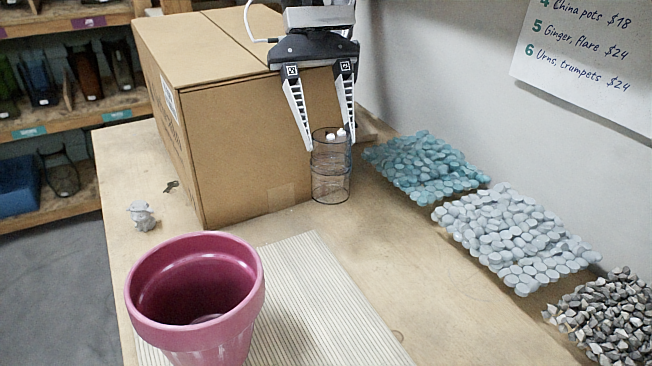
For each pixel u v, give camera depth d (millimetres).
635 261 576
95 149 942
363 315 569
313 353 524
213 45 713
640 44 495
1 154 2165
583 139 596
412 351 530
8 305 1716
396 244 686
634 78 508
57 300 1735
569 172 629
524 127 680
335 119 718
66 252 1960
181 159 715
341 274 629
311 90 669
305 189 763
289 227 723
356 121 997
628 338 481
